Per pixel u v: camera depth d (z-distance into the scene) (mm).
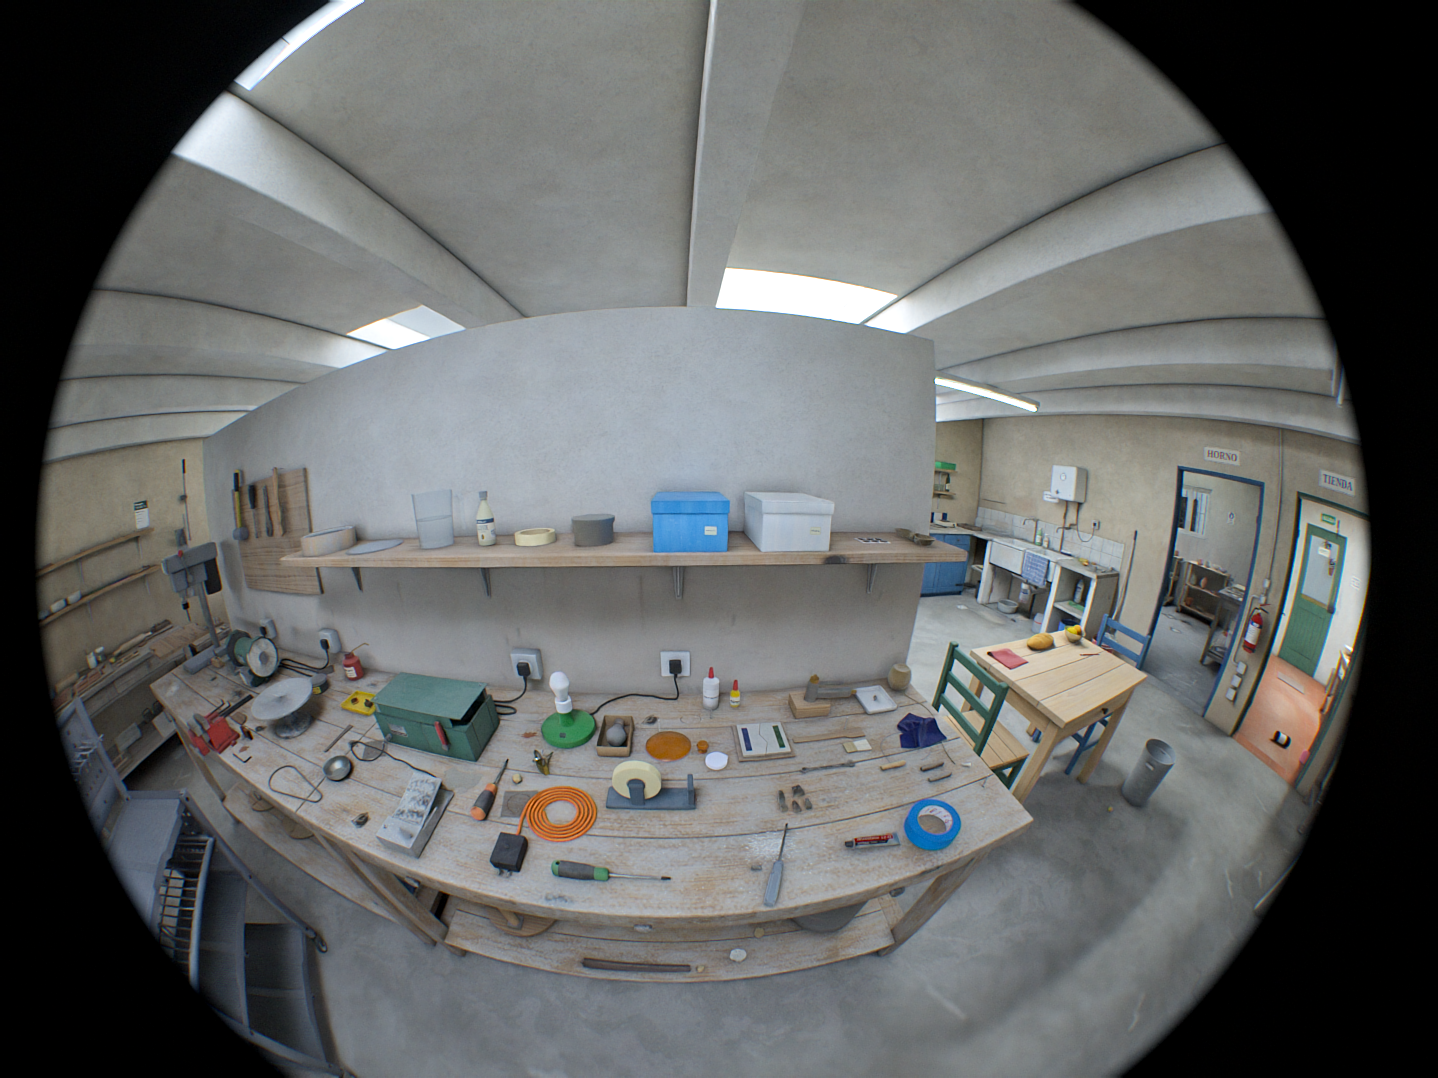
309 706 735
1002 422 3950
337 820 426
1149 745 923
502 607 1008
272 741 528
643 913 435
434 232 790
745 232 1099
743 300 2166
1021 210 549
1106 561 2446
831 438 947
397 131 282
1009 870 905
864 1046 387
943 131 385
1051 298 965
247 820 545
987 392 2152
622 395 889
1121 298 656
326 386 775
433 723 705
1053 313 1080
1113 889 494
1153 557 1828
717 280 1200
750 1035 506
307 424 796
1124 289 592
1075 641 1426
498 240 976
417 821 491
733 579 1028
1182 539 2931
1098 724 1560
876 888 456
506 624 1022
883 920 787
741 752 844
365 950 460
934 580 4272
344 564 704
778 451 949
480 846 511
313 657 1005
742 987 699
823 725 940
